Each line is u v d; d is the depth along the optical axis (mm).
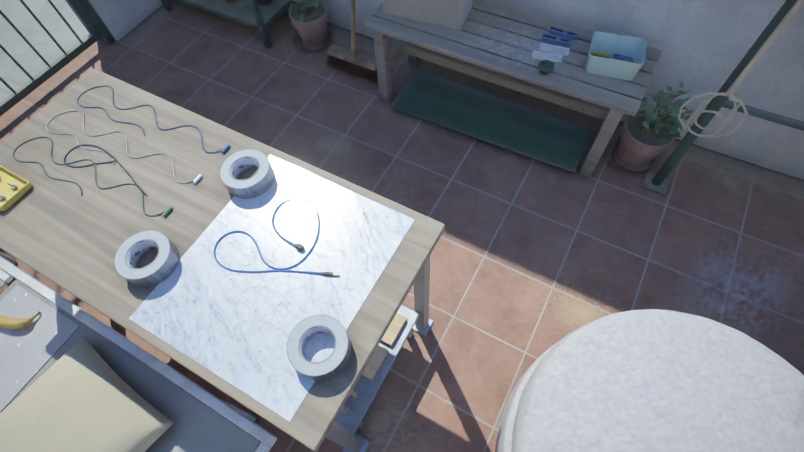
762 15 1643
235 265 1134
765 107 1886
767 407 1178
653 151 1962
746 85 1855
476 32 1975
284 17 2811
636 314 1364
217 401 1392
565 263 1909
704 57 1849
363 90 2469
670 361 1250
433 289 1880
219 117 2421
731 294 1810
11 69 2690
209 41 2732
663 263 1888
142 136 1364
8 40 2824
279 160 1293
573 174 2130
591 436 1166
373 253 1132
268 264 1127
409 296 1870
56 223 1224
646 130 1938
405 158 2225
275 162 1290
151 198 1250
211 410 1384
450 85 2330
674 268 1875
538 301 1833
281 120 2389
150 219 1216
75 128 1393
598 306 1811
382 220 1178
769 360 1259
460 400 1662
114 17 2696
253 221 1196
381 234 1158
